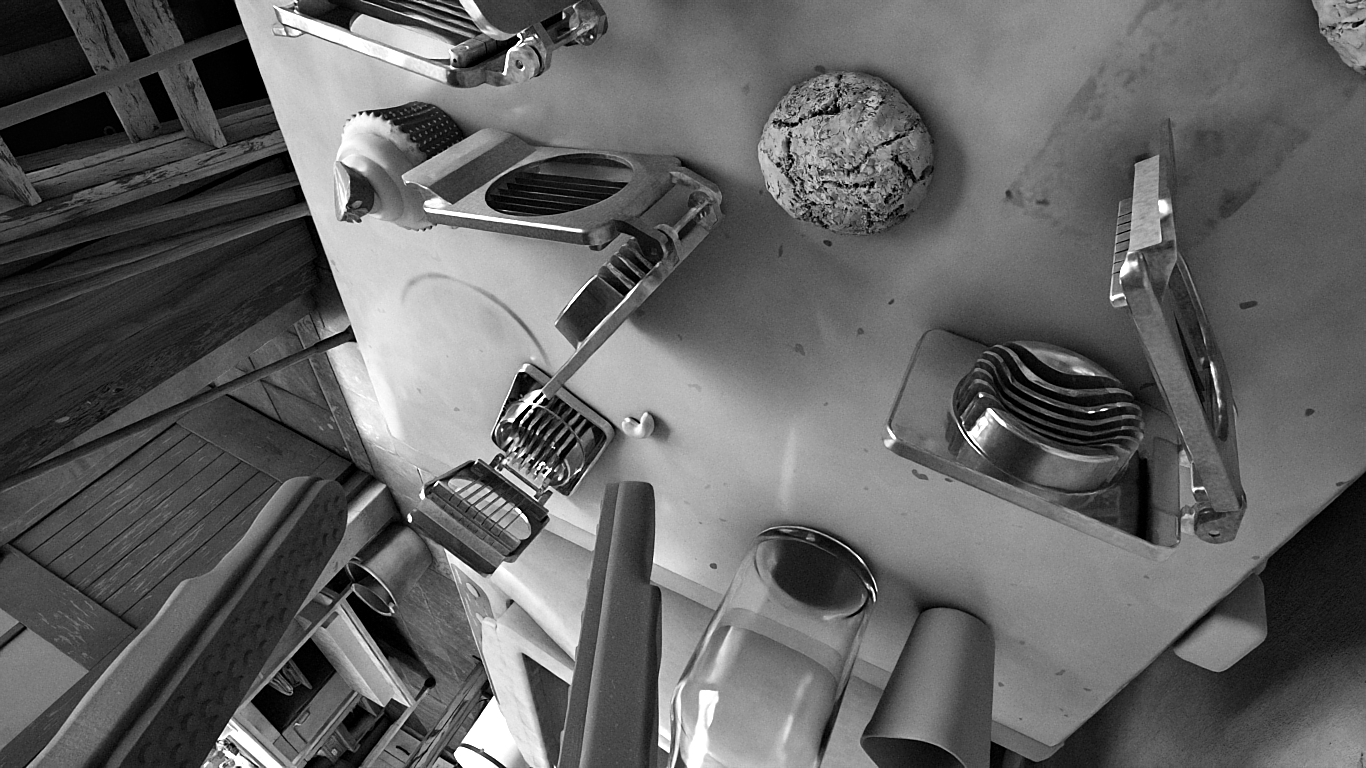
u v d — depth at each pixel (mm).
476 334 527
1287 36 226
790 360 404
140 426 1809
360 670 4254
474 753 2969
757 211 353
